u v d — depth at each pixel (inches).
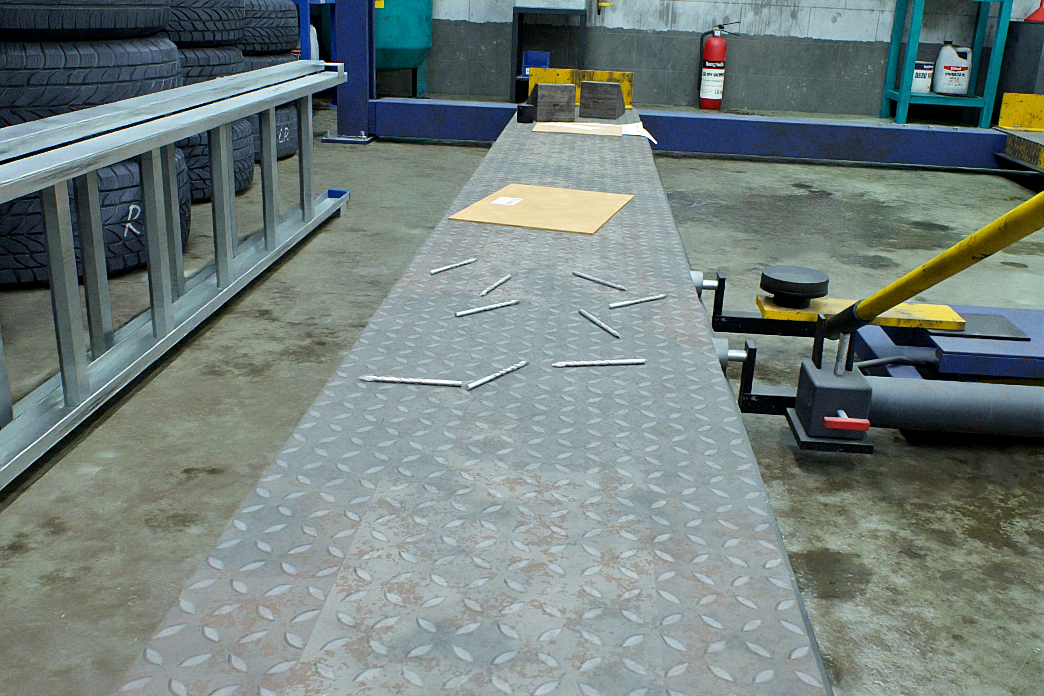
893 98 224.20
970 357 59.55
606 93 145.15
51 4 73.82
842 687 37.47
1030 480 54.76
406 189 125.41
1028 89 208.05
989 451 58.18
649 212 84.56
